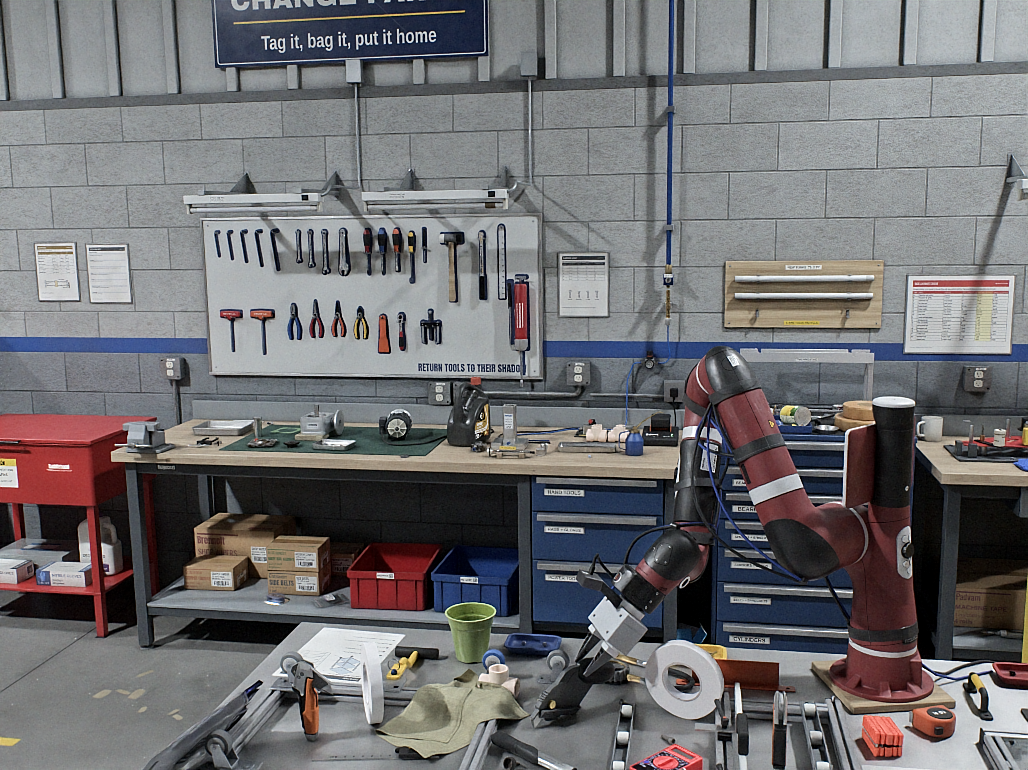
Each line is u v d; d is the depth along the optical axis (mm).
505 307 4661
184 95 4794
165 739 3693
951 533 3825
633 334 4594
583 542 4031
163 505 5159
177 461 4250
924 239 4309
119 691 4076
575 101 4477
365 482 4942
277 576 4515
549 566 4037
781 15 4298
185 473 4313
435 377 4770
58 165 4965
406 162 4655
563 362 4672
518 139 4547
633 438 4078
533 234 4585
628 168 4482
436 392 4748
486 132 4568
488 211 4623
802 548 2019
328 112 4683
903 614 2095
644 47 4417
